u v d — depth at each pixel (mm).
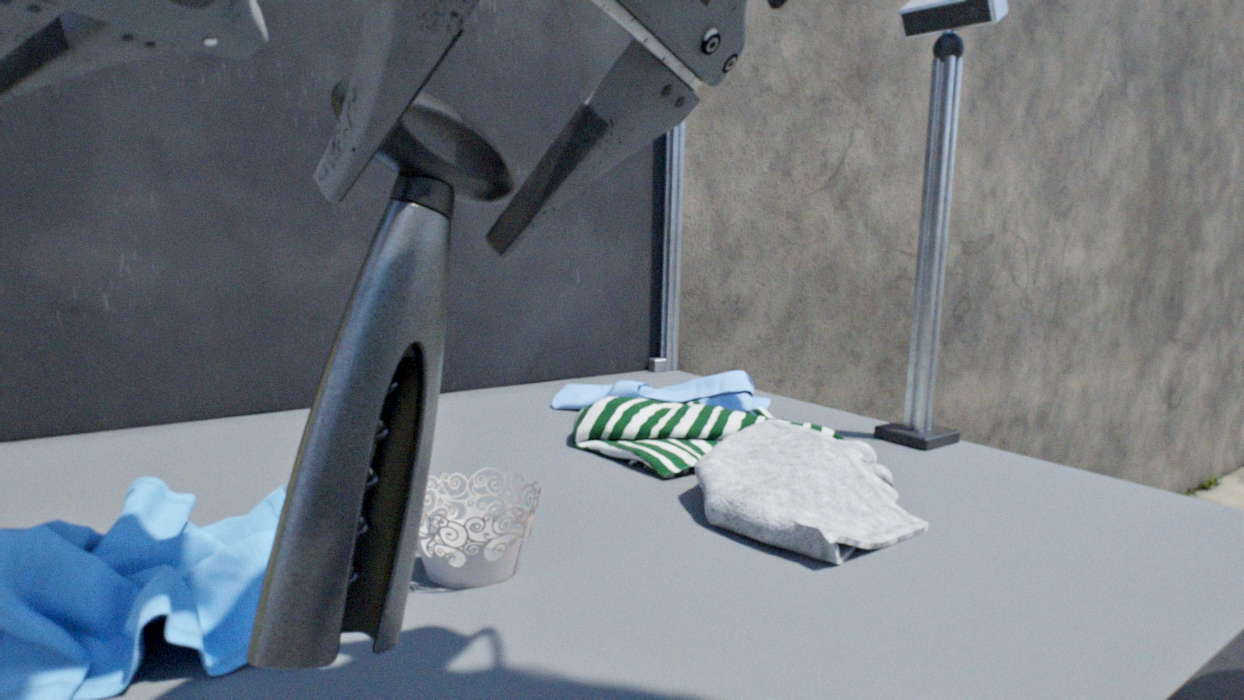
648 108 292
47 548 343
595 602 418
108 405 729
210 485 586
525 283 980
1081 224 2044
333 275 835
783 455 574
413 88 226
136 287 729
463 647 370
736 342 1331
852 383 1543
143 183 720
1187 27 2282
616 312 1066
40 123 669
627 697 333
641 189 1063
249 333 797
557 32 955
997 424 1923
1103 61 1990
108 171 703
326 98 805
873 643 382
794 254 1387
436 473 629
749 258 1320
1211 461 3004
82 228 697
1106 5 1958
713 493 531
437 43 219
